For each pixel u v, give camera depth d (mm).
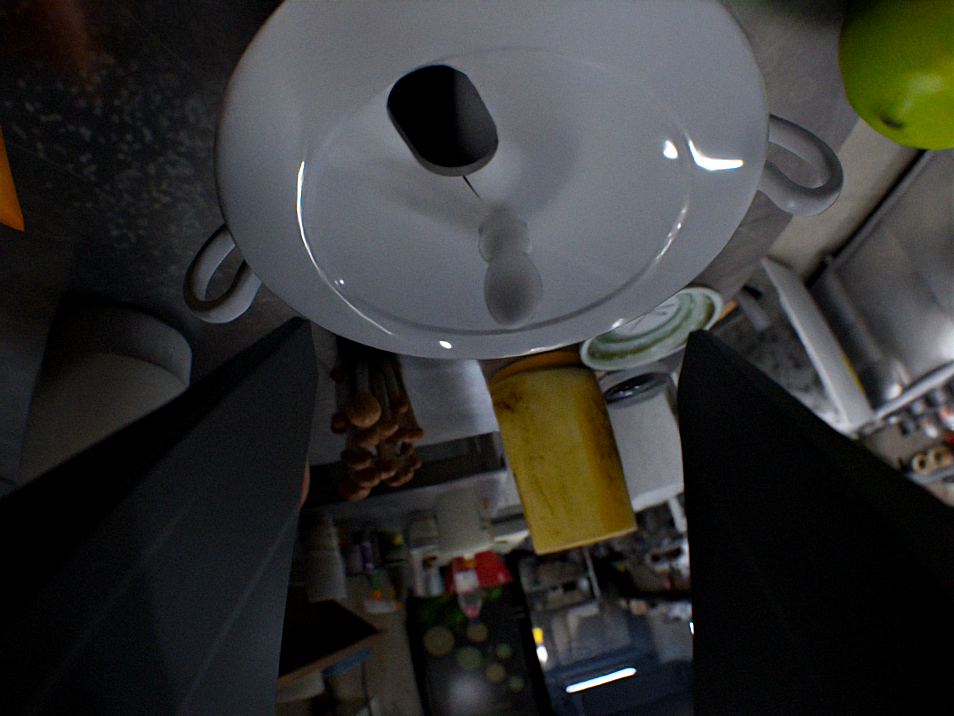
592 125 62
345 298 92
